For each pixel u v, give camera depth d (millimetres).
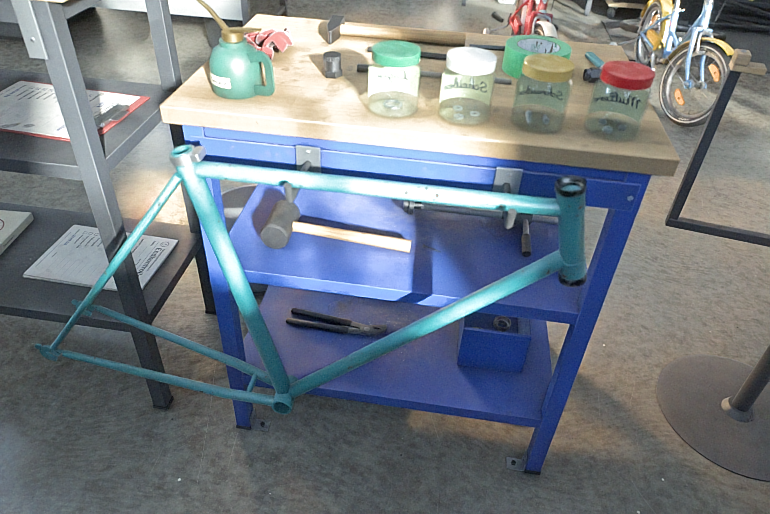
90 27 3725
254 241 1208
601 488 1371
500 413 1284
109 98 1287
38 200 2203
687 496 1364
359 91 1009
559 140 894
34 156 1090
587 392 1591
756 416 1536
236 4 3153
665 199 2378
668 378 1626
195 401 1519
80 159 1054
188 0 3178
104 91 1318
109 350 1642
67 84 965
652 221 2250
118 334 1691
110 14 3942
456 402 1302
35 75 1380
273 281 1142
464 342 1339
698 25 2825
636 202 919
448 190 851
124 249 964
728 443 1468
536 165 911
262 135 951
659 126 946
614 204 926
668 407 1548
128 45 3503
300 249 1193
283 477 1362
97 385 1547
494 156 902
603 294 1039
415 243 1223
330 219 1279
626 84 844
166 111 940
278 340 1427
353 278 1129
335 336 1444
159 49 1279
